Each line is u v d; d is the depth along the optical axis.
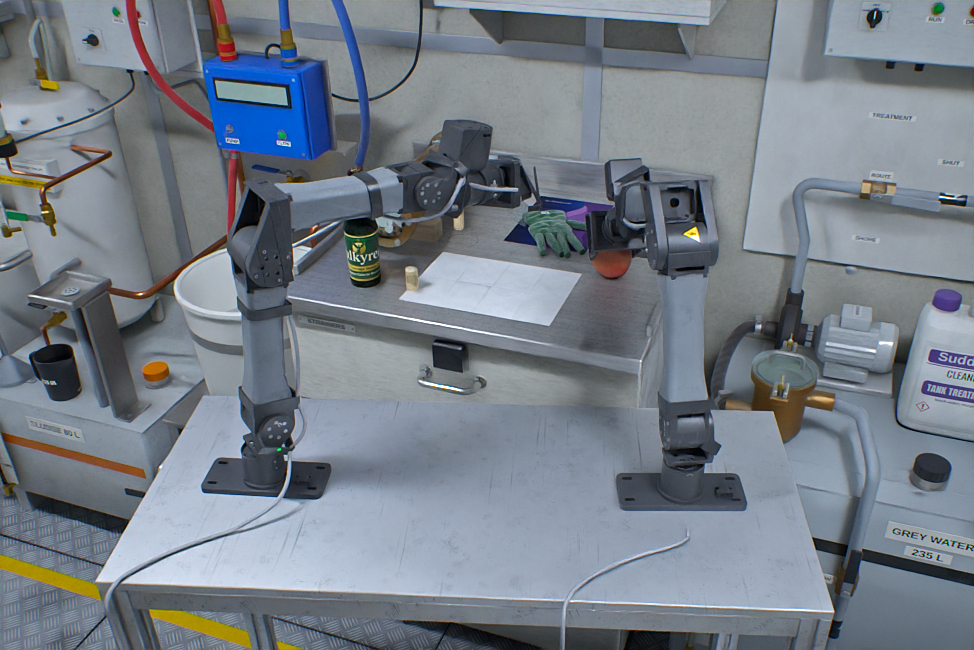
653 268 1.291
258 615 1.876
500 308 1.711
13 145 2.043
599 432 1.530
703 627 1.239
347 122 2.292
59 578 2.376
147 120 2.508
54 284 2.143
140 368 2.434
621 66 1.984
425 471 1.452
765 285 2.125
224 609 1.281
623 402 1.646
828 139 1.896
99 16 2.047
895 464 1.788
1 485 2.688
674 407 1.313
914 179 1.877
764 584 1.245
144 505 1.393
